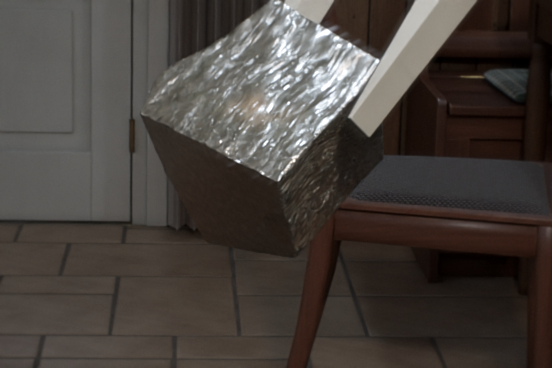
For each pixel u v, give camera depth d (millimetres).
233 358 3153
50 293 3534
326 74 621
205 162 606
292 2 664
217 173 608
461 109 3561
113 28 3986
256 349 3204
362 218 2627
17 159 4055
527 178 2770
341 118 612
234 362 3126
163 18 3969
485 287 3662
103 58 4003
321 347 3226
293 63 624
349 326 3362
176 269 3736
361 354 3192
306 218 620
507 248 2580
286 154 592
